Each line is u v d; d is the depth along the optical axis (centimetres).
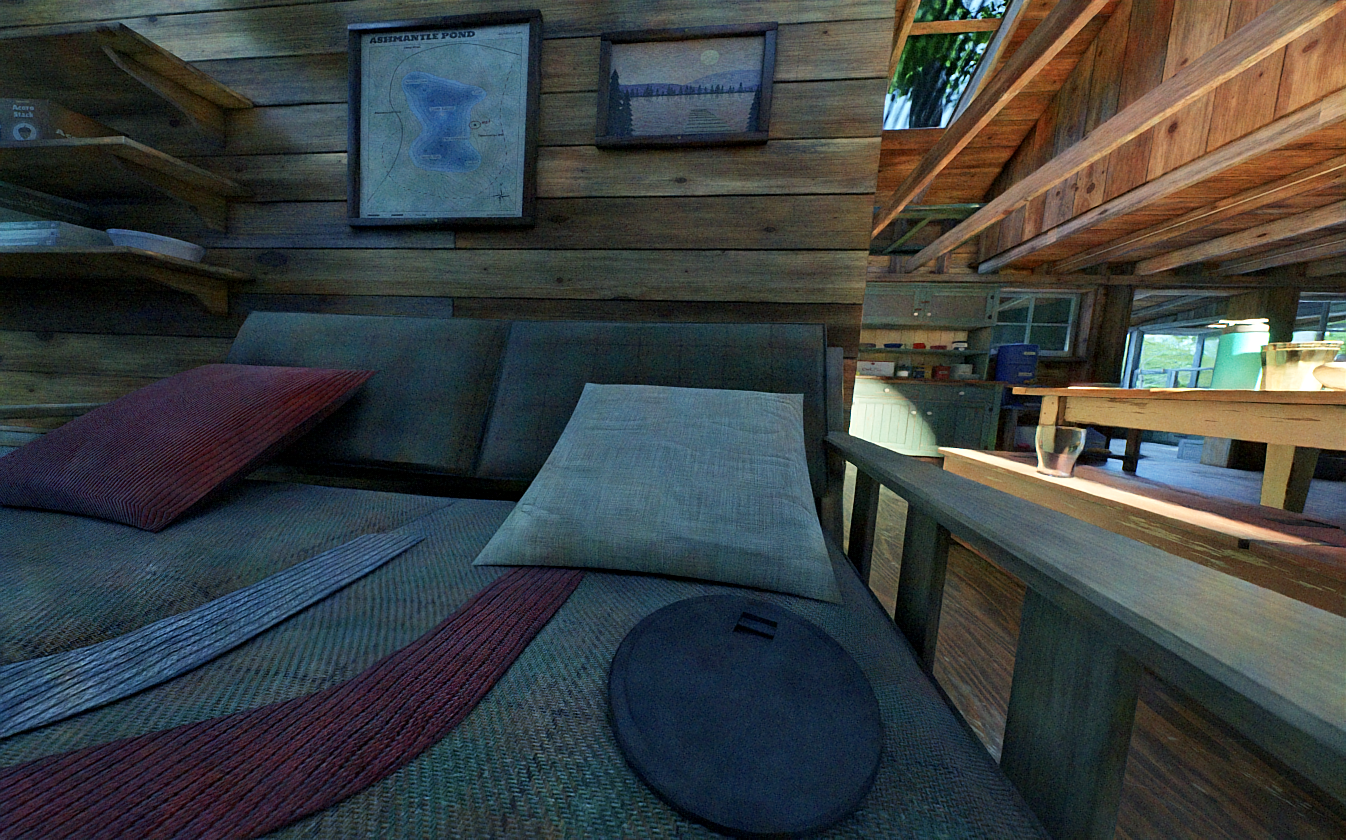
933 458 289.5
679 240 84.5
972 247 323.7
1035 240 252.9
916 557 37.5
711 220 83.4
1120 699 18.5
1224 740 55.9
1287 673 11.4
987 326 285.9
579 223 86.8
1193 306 459.9
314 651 27.2
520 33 84.4
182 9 94.5
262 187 95.3
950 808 18.7
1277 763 52.7
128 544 41.5
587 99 84.6
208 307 94.9
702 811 17.2
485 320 77.3
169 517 45.9
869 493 50.5
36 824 16.0
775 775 18.9
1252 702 10.7
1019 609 88.2
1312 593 46.2
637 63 82.0
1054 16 105.7
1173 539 60.7
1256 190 188.5
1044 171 177.5
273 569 40.1
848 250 81.2
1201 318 455.1
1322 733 9.5
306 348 75.8
